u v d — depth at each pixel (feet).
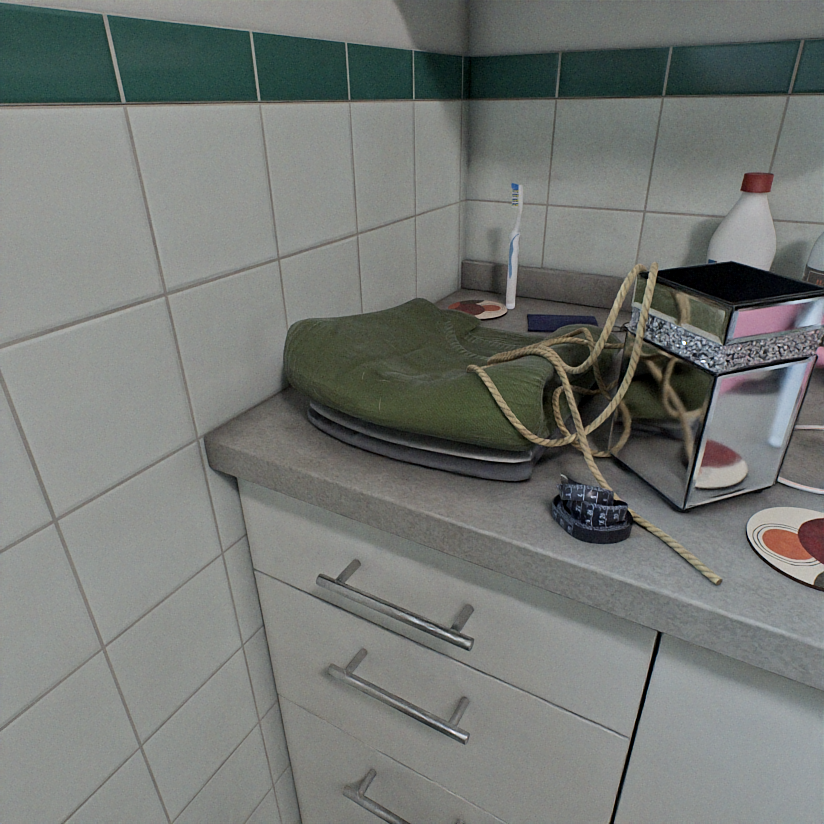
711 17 2.468
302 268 2.228
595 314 3.039
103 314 1.575
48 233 1.408
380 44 2.376
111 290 1.580
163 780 2.191
